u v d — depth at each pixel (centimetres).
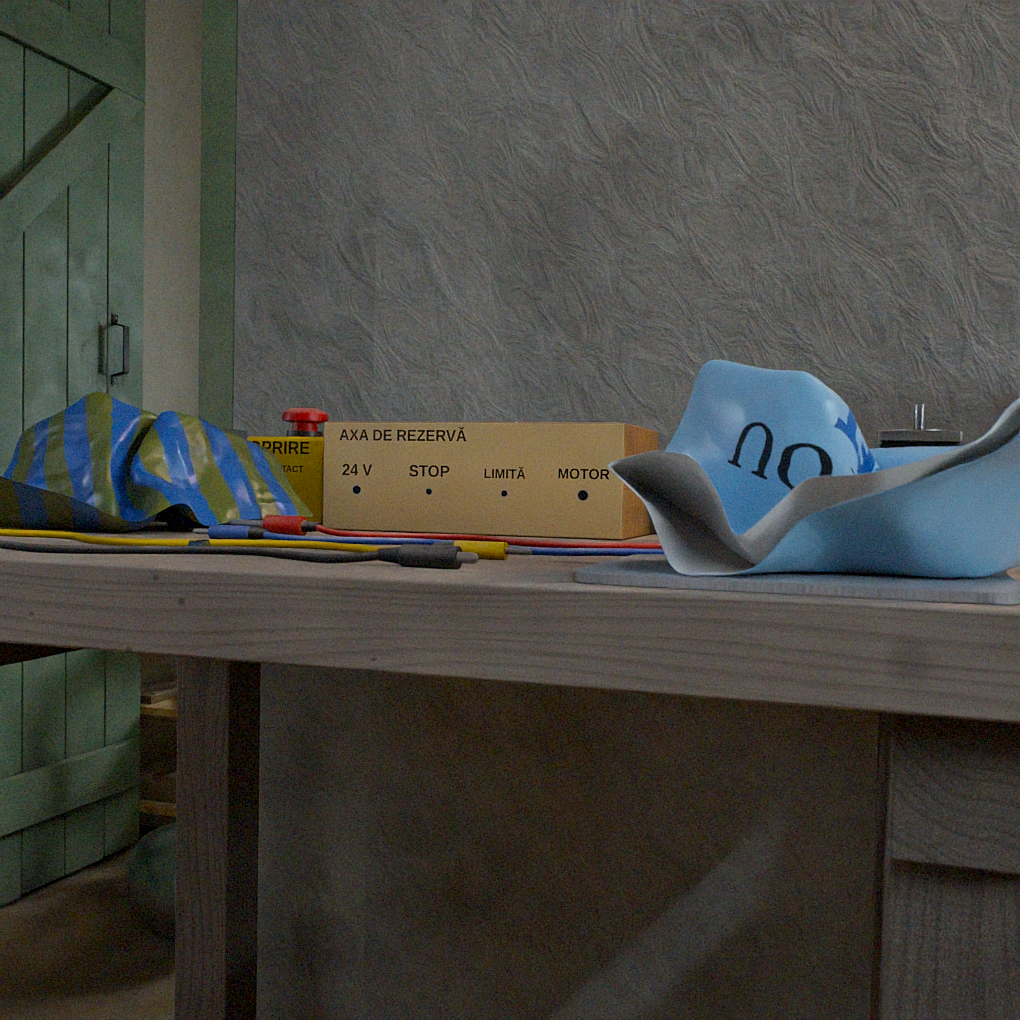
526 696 112.8
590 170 109.0
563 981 112.7
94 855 255.8
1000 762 41.5
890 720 46.8
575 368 110.1
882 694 40.8
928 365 100.1
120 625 50.9
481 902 115.1
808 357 103.2
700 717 107.5
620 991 110.8
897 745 42.6
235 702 111.4
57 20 233.0
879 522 44.5
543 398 111.2
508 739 113.6
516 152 111.2
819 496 44.7
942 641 40.1
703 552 50.5
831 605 41.2
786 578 45.4
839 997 104.3
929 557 45.6
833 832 104.0
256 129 120.1
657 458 47.6
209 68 121.6
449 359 114.2
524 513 83.4
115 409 80.7
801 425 48.3
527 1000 113.9
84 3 243.3
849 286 101.9
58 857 244.9
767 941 106.2
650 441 89.8
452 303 113.9
